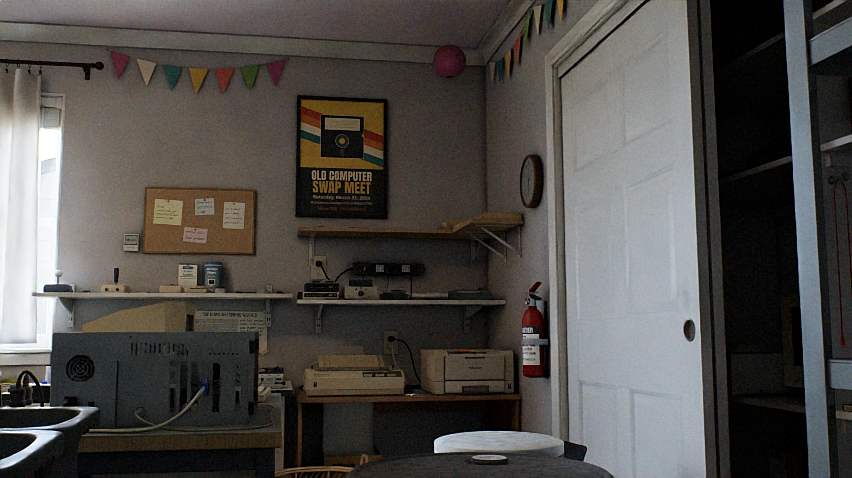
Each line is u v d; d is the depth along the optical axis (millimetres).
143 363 1538
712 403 2071
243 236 3934
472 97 4235
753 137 3027
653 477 2338
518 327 3591
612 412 2635
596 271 2789
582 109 2944
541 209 3301
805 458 2810
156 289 3851
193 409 1587
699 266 2107
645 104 2432
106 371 1513
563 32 3073
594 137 2826
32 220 3757
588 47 2861
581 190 2935
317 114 4072
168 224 3878
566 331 3065
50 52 3884
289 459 3872
